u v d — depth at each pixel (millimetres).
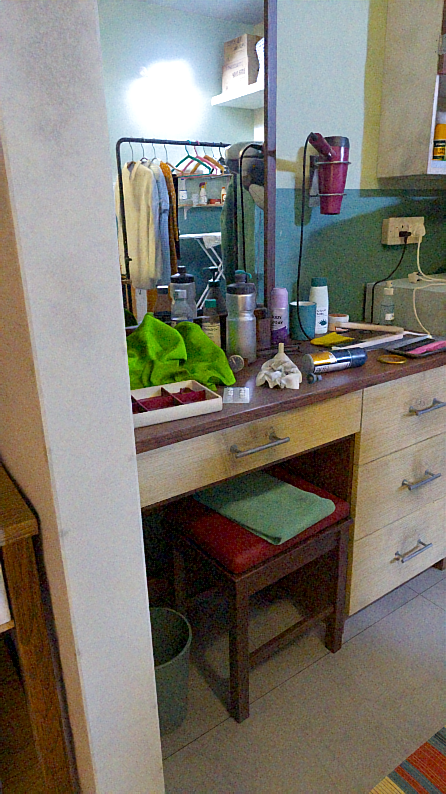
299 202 1510
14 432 731
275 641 1214
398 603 1540
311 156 1488
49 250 546
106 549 681
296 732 1166
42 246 542
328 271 1644
